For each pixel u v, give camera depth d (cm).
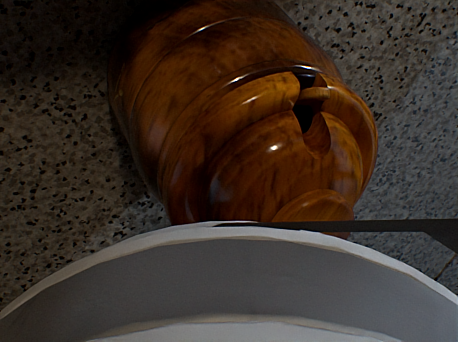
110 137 40.2
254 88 29.5
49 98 37.5
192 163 29.8
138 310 6.7
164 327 6.3
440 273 58.9
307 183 30.0
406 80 45.6
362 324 6.5
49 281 8.6
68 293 7.7
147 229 44.9
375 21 42.1
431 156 50.4
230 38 31.6
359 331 6.4
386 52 43.7
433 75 46.2
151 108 31.9
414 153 49.6
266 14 33.8
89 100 38.4
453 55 45.8
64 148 39.5
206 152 29.7
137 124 32.8
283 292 6.9
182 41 32.5
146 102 32.3
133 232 44.7
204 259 7.6
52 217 41.8
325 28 41.1
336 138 30.3
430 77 46.2
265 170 29.3
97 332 6.5
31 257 42.9
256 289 6.9
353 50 42.7
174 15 33.9
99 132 39.7
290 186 29.8
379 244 53.9
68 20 35.5
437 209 54.0
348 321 6.5
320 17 40.6
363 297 7.1
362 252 8.5
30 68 36.2
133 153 33.9
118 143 40.6
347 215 30.0
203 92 30.5
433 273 58.4
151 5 35.2
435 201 53.3
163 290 7.0
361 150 32.9
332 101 30.6
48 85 37.1
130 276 7.6
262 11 33.9
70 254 43.9
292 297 6.8
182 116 30.7
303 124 37.7
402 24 42.9
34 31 35.2
